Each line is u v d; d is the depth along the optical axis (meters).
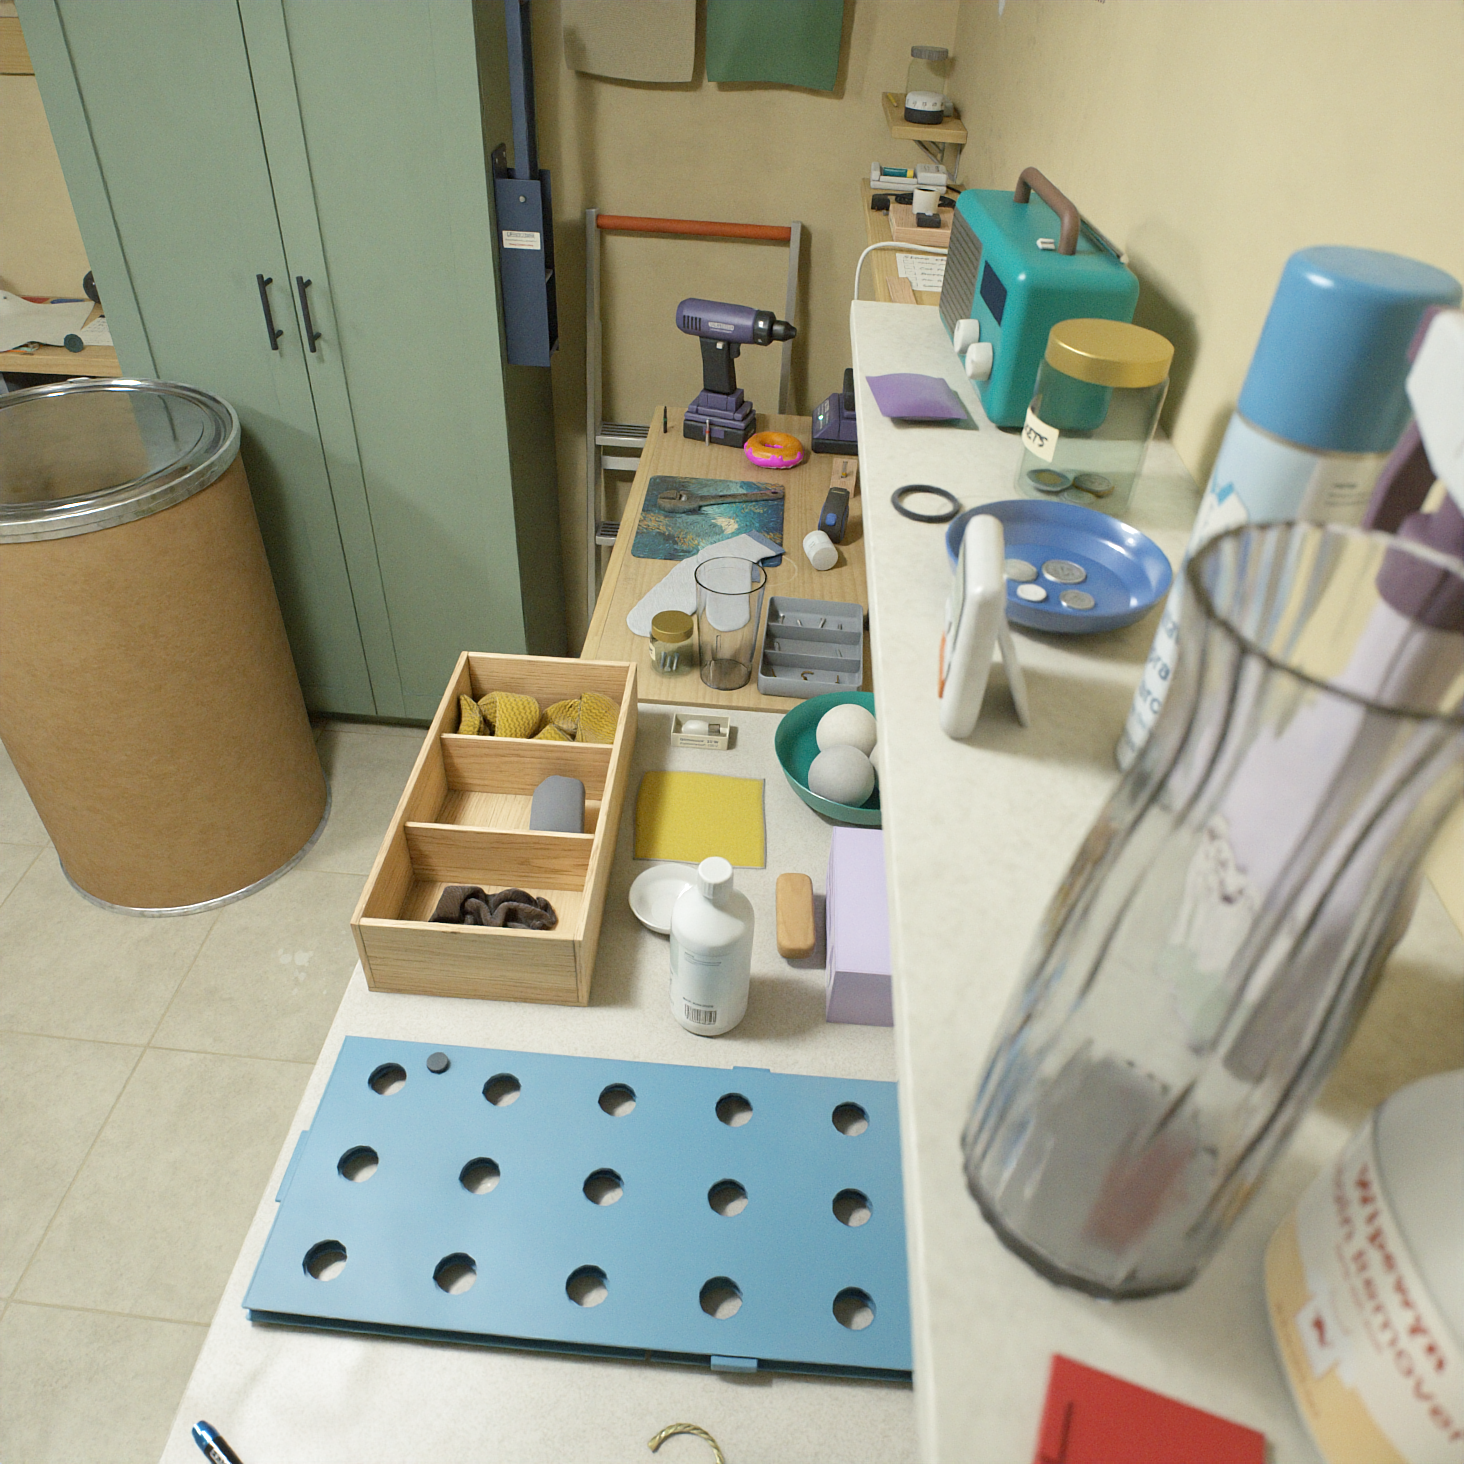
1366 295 0.316
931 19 1.952
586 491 2.618
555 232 2.237
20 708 1.819
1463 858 0.404
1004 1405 0.269
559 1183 0.806
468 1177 0.831
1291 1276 0.274
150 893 2.109
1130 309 0.682
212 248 1.884
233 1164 1.755
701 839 1.130
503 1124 0.841
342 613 2.366
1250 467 0.364
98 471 1.719
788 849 1.127
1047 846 0.428
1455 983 0.382
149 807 1.975
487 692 1.238
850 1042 0.946
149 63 1.698
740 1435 0.701
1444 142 0.444
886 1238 0.785
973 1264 0.297
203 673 1.894
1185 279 0.738
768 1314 0.739
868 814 1.100
